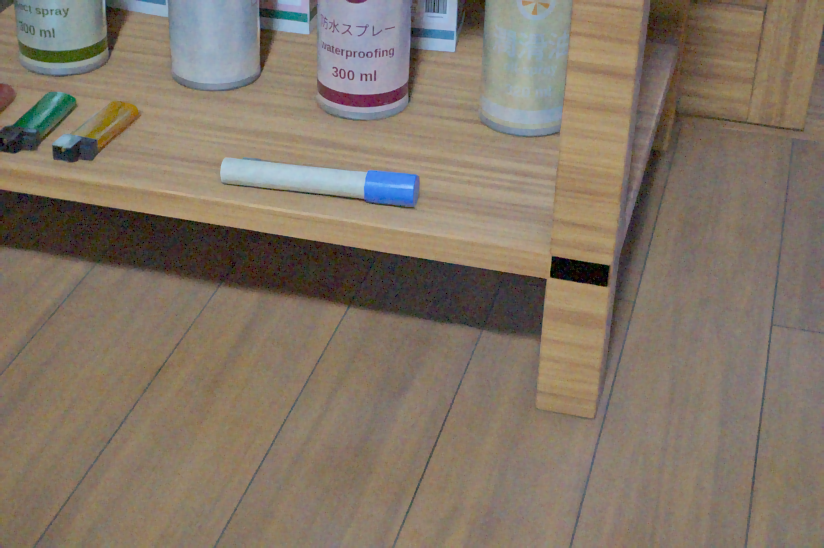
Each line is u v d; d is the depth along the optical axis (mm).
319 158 1065
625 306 1142
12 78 1163
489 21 1076
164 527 918
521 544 914
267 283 1155
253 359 1070
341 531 919
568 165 930
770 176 1326
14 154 1057
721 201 1285
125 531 914
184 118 1112
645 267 1190
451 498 948
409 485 958
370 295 1145
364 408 1025
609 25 878
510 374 1063
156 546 904
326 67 1107
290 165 1016
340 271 1173
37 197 1259
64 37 1151
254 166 1017
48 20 1143
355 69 1095
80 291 1139
